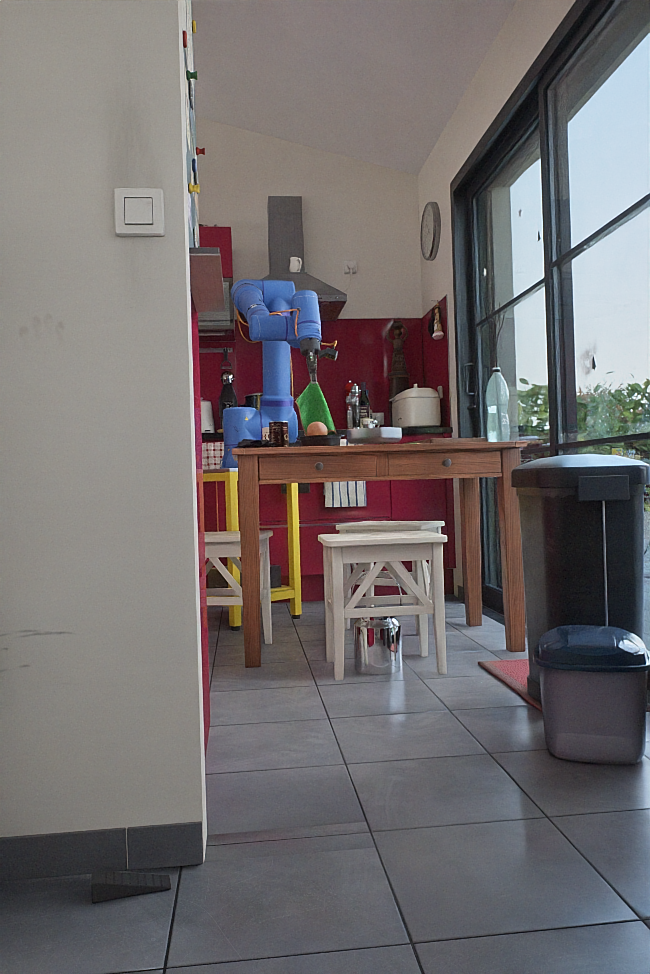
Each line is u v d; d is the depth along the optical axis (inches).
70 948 41.20
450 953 39.74
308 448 103.40
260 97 161.40
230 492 129.06
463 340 151.71
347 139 171.59
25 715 48.99
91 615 49.50
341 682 94.09
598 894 44.88
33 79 49.35
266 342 136.84
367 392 174.56
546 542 78.10
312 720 79.46
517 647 107.41
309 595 157.48
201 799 50.20
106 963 39.80
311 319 111.31
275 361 136.72
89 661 49.46
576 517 76.92
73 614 49.37
